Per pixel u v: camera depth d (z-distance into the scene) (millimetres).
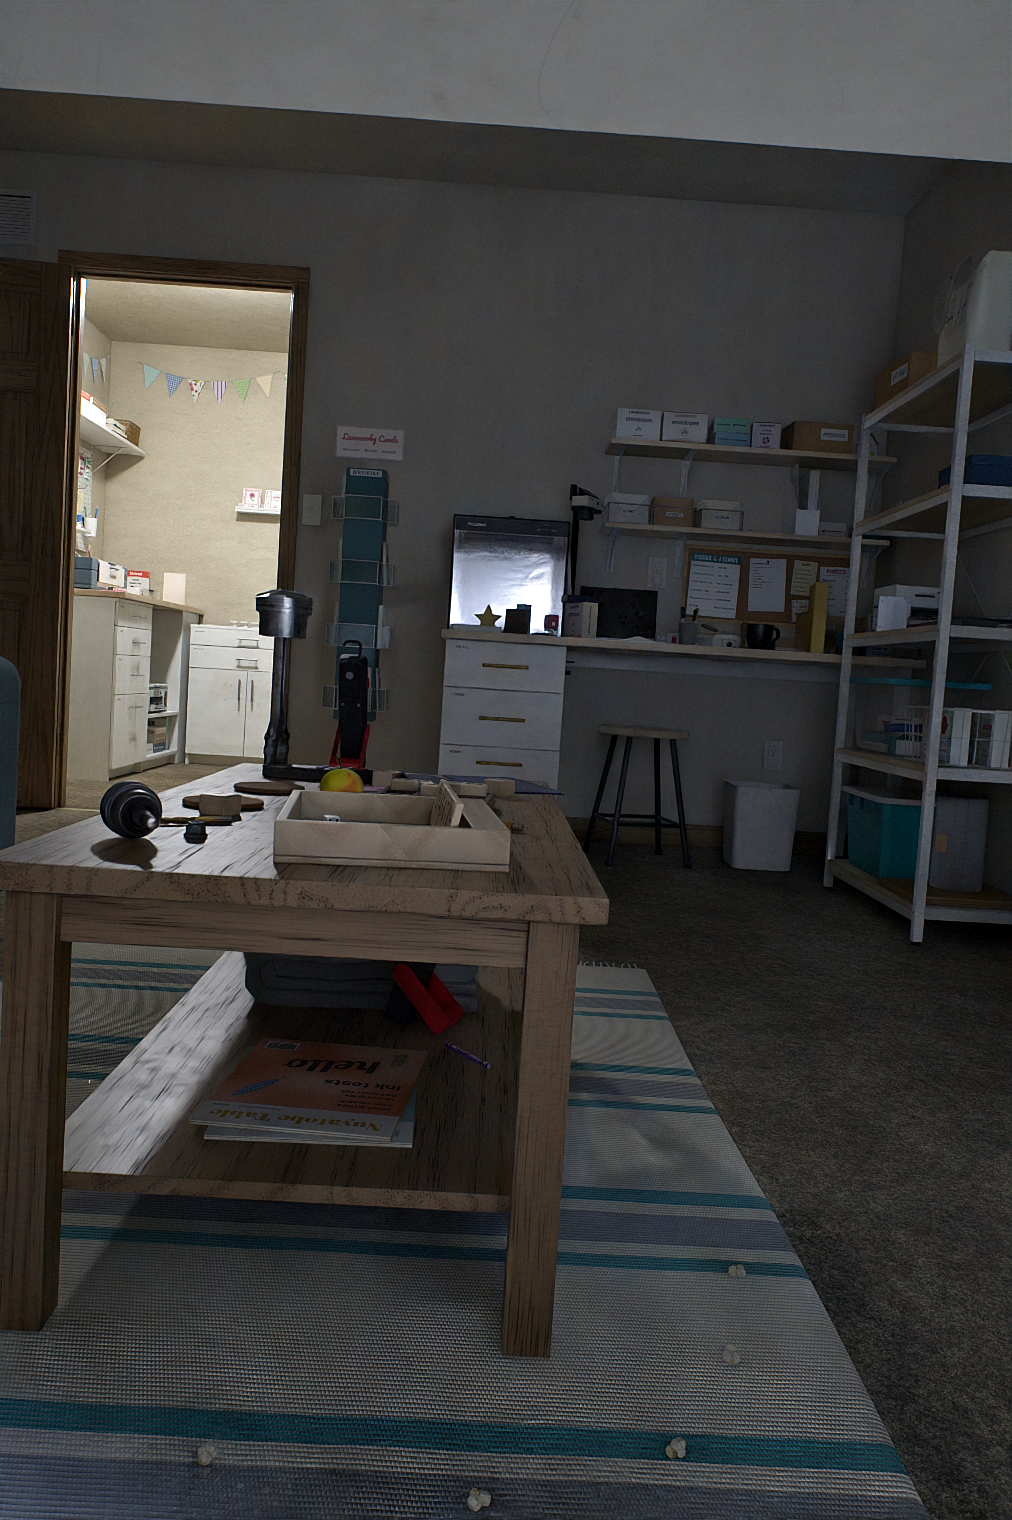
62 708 4482
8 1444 898
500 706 3837
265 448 6918
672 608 4460
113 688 5488
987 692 3396
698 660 4406
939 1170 1552
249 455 6919
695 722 4491
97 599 5456
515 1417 970
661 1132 1609
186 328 6498
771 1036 2108
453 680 3829
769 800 4040
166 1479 871
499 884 1036
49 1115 1035
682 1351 1082
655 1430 964
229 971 1809
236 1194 1087
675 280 4376
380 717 4469
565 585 4013
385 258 4352
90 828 1208
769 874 3986
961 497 2895
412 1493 872
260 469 6926
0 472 4303
